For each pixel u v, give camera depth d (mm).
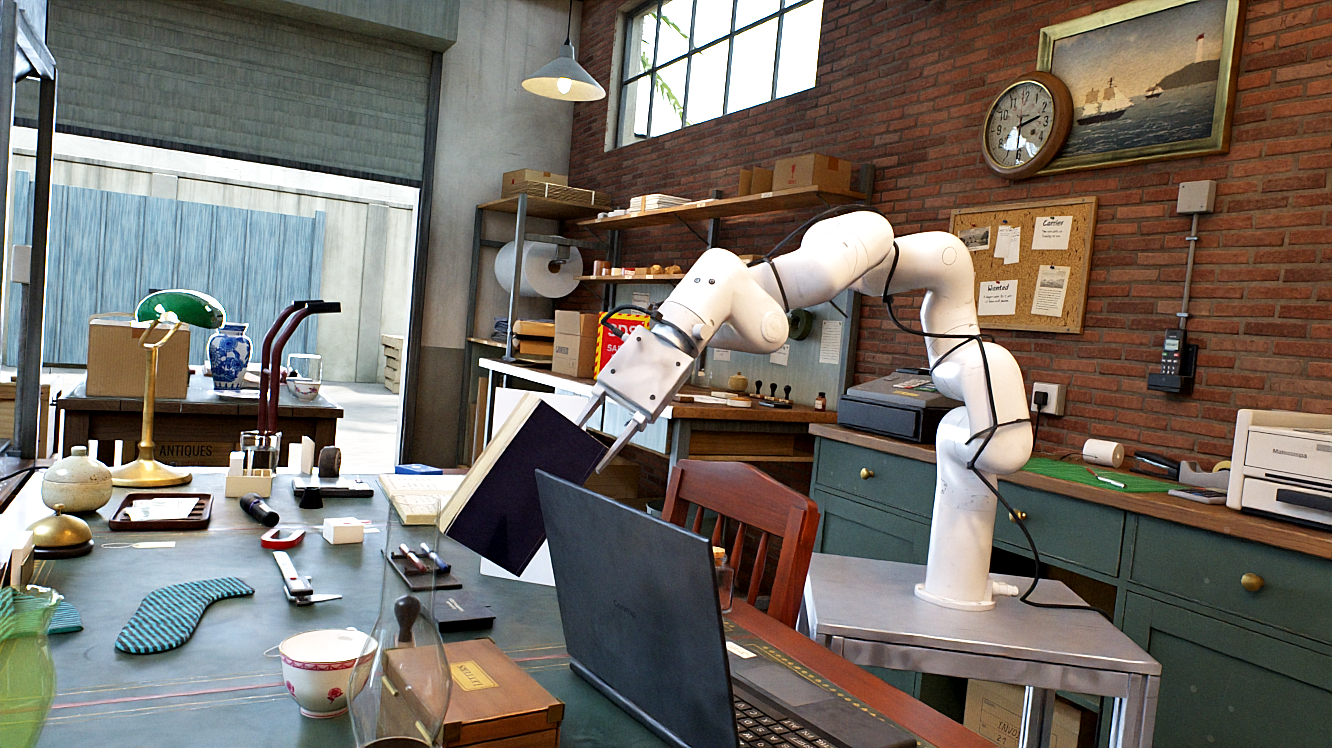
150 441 1778
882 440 2624
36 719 798
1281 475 1740
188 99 5104
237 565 1294
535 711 718
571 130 6283
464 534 974
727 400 3337
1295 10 2174
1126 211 2533
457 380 6062
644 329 1102
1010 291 2854
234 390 3043
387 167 5652
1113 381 2539
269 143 5321
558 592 994
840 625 1268
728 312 1128
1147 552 1921
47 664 911
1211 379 2299
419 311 5817
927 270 1333
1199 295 2338
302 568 1308
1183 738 1840
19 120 4742
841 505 2806
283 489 1820
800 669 1089
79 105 4870
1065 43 2732
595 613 924
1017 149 2825
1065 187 2715
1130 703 1230
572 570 947
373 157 5608
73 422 2667
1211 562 1802
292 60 5356
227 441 2886
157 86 5029
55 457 3763
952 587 1413
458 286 6007
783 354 3862
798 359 3768
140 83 4990
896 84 3397
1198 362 2331
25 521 1417
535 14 6085
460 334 6043
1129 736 1232
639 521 798
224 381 3101
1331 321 2069
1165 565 1885
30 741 759
